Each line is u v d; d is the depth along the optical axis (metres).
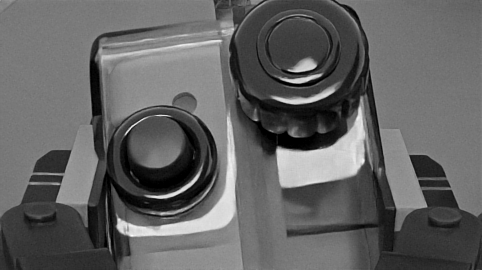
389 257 0.152
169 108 0.192
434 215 0.172
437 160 0.392
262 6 0.189
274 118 0.185
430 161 0.208
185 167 0.187
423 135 0.395
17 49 0.420
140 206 0.187
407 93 0.401
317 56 0.184
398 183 0.189
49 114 0.410
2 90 0.414
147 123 0.185
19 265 0.149
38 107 0.411
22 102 0.412
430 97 0.400
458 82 0.401
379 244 0.187
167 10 0.420
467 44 0.406
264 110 0.184
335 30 0.185
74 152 0.198
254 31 0.187
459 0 0.412
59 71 0.415
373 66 0.406
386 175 0.192
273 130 0.190
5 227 0.169
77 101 0.410
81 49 0.418
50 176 0.199
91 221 0.181
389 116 0.399
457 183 0.388
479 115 0.396
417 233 0.170
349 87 0.183
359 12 0.414
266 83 0.184
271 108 0.183
